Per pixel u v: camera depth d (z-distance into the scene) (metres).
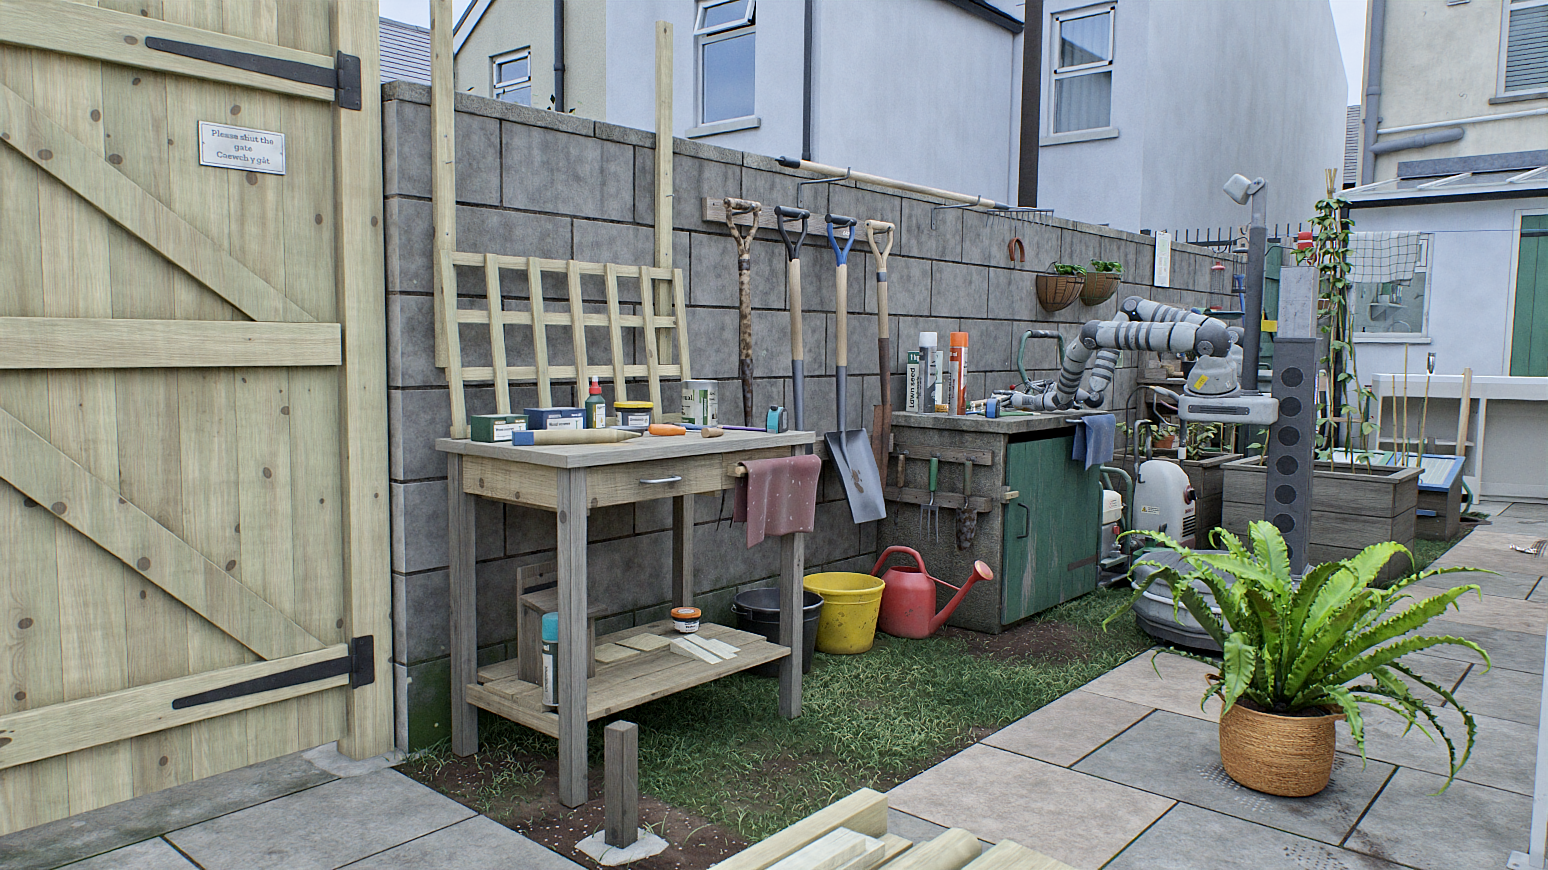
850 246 3.678
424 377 2.580
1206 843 2.212
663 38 3.048
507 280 2.738
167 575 2.219
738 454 2.682
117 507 2.139
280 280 2.375
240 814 2.290
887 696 3.102
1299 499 3.469
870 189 3.880
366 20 2.453
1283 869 2.106
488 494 2.488
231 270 2.273
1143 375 5.838
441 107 2.535
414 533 2.588
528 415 2.555
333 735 2.544
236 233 2.297
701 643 2.839
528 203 2.772
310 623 2.482
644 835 2.202
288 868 2.061
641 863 2.099
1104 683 3.246
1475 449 7.073
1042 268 4.943
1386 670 2.525
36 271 2.026
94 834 2.191
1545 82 10.280
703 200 3.238
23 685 2.058
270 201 2.346
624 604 3.123
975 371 4.555
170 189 2.192
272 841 2.170
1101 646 3.634
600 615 3.056
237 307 2.289
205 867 2.063
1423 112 10.117
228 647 2.345
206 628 2.307
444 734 2.691
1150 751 2.709
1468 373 6.506
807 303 3.663
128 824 2.238
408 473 2.566
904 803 2.386
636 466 2.418
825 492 3.813
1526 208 7.939
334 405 2.489
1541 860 2.107
